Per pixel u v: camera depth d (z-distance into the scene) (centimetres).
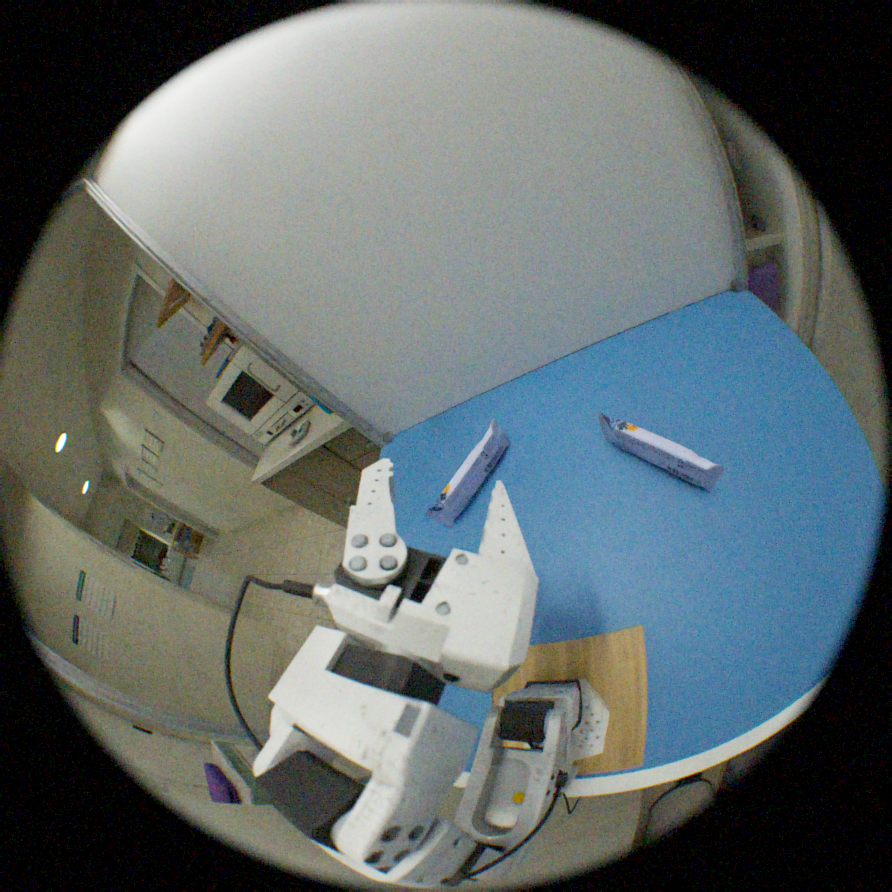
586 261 32.2
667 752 9.0
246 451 201.3
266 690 135.3
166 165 12.9
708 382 27.0
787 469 15.1
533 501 36.1
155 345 138.4
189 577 465.9
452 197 27.1
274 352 44.2
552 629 25.8
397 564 8.9
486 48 8.1
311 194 25.4
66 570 48.2
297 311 39.8
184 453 191.9
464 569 9.1
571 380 42.4
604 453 33.2
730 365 25.1
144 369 129.9
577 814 20.2
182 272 29.2
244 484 226.3
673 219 23.1
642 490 27.8
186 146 12.1
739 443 21.2
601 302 37.0
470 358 47.5
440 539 41.6
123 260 58.6
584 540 29.3
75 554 59.6
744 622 12.5
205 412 172.8
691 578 19.3
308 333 43.2
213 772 24.6
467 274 35.9
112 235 43.8
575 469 34.7
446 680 7.9
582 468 34.2
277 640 165.6
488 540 11.1
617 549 26.4
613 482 30.6
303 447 84.5
